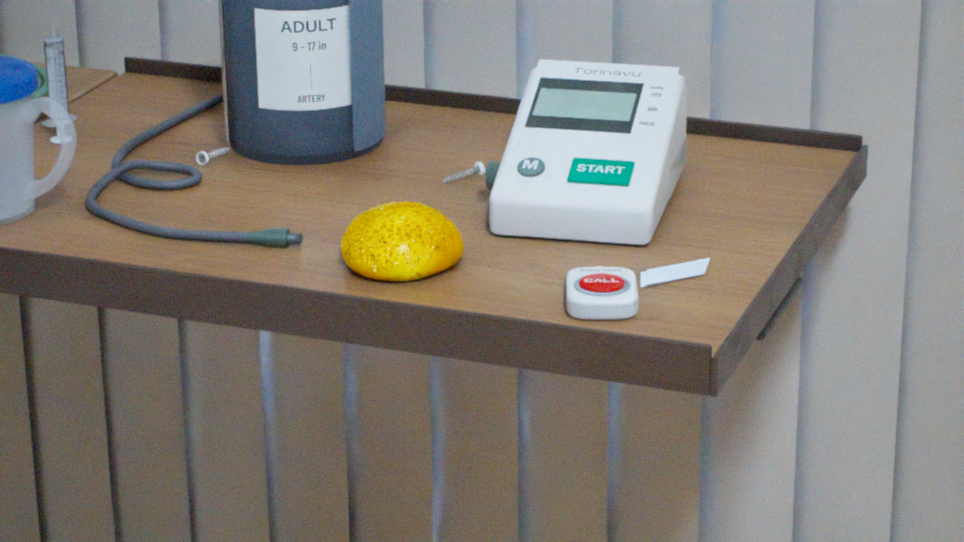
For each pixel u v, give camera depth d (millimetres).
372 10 1664
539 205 1529
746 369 1854
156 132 1733
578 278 1442
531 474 1962
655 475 1915
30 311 2083
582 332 1381
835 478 1861
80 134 1741
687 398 1880
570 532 1961
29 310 2083
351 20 1648
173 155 1697
